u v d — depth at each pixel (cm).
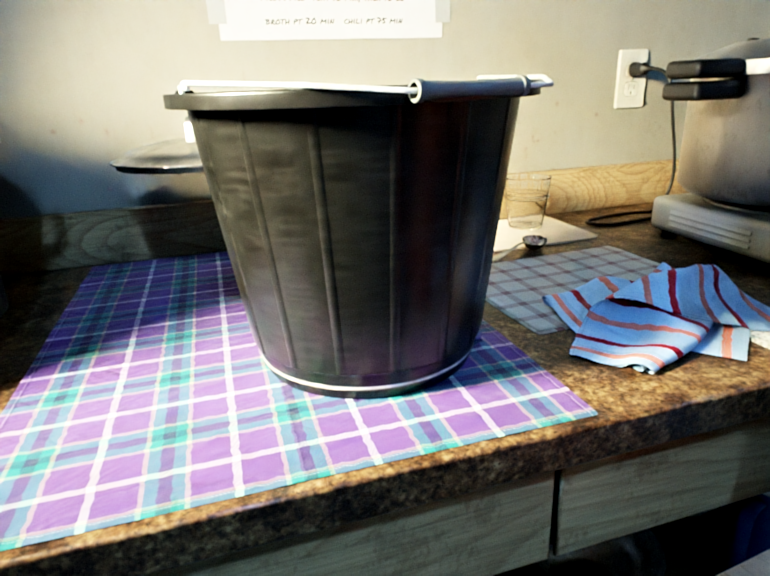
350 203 41.3
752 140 76.6
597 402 49.1
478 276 50.4
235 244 48.2
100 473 42.2
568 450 45.9
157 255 96.4
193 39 90.6
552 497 50.1
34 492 40.4
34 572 35.2
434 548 47.7
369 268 43.8
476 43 104.7
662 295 62.1
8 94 85.6
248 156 41.5
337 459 42.8
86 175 92.3
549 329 63.3
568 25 108.9
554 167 118.1
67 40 85.6
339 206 41.4
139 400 52.0
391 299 45.4
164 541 37.3
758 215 81.4
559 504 50.8
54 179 91.1
